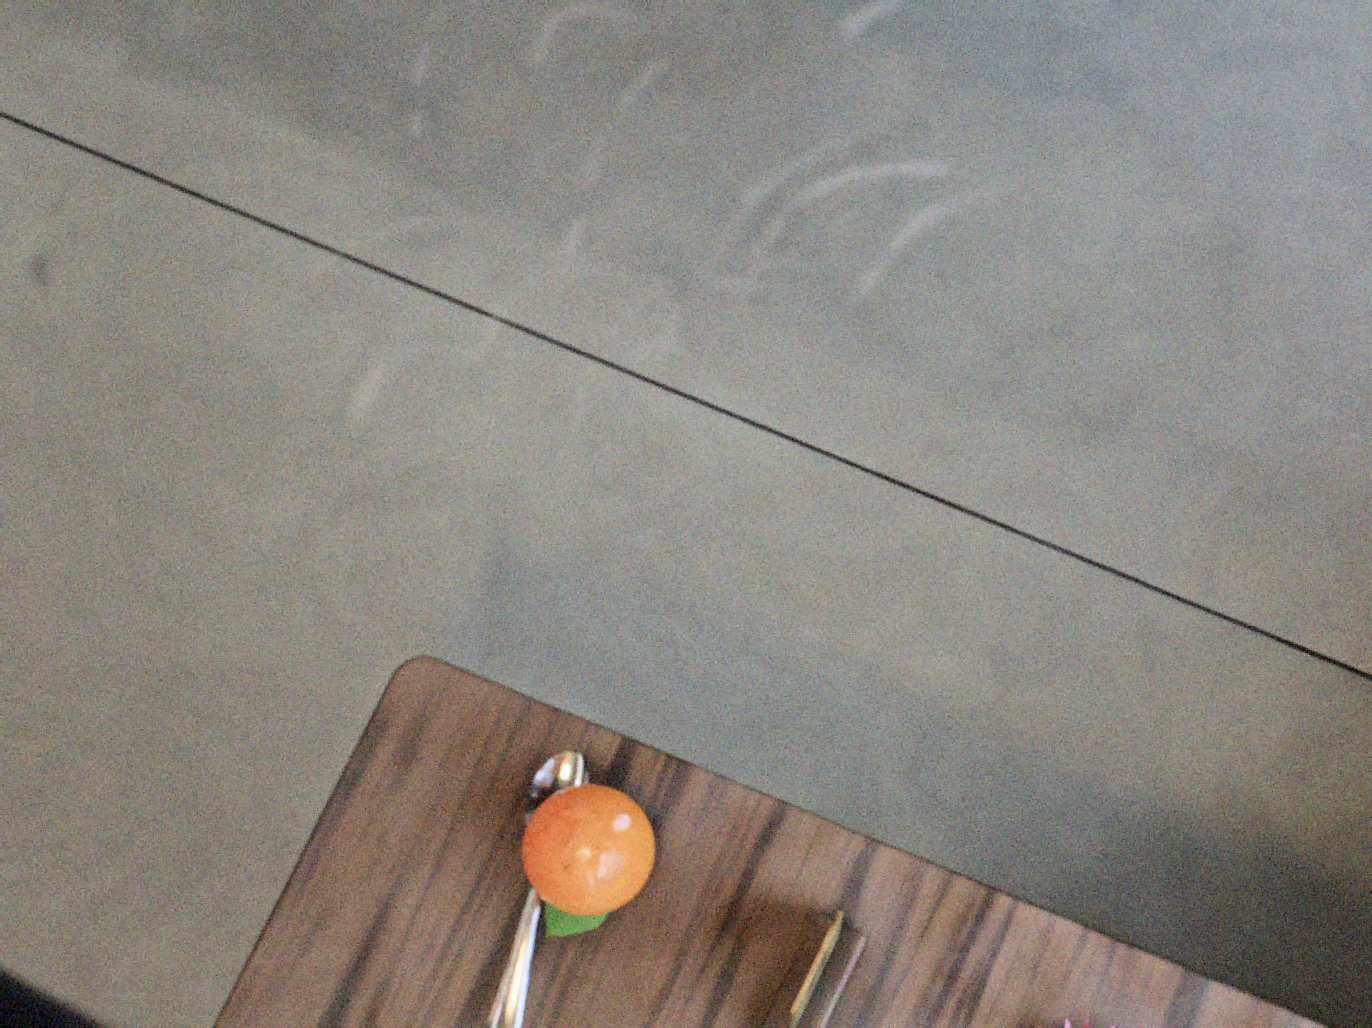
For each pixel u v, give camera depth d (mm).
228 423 2627
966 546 2680
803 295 2740
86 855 2485
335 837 1778
